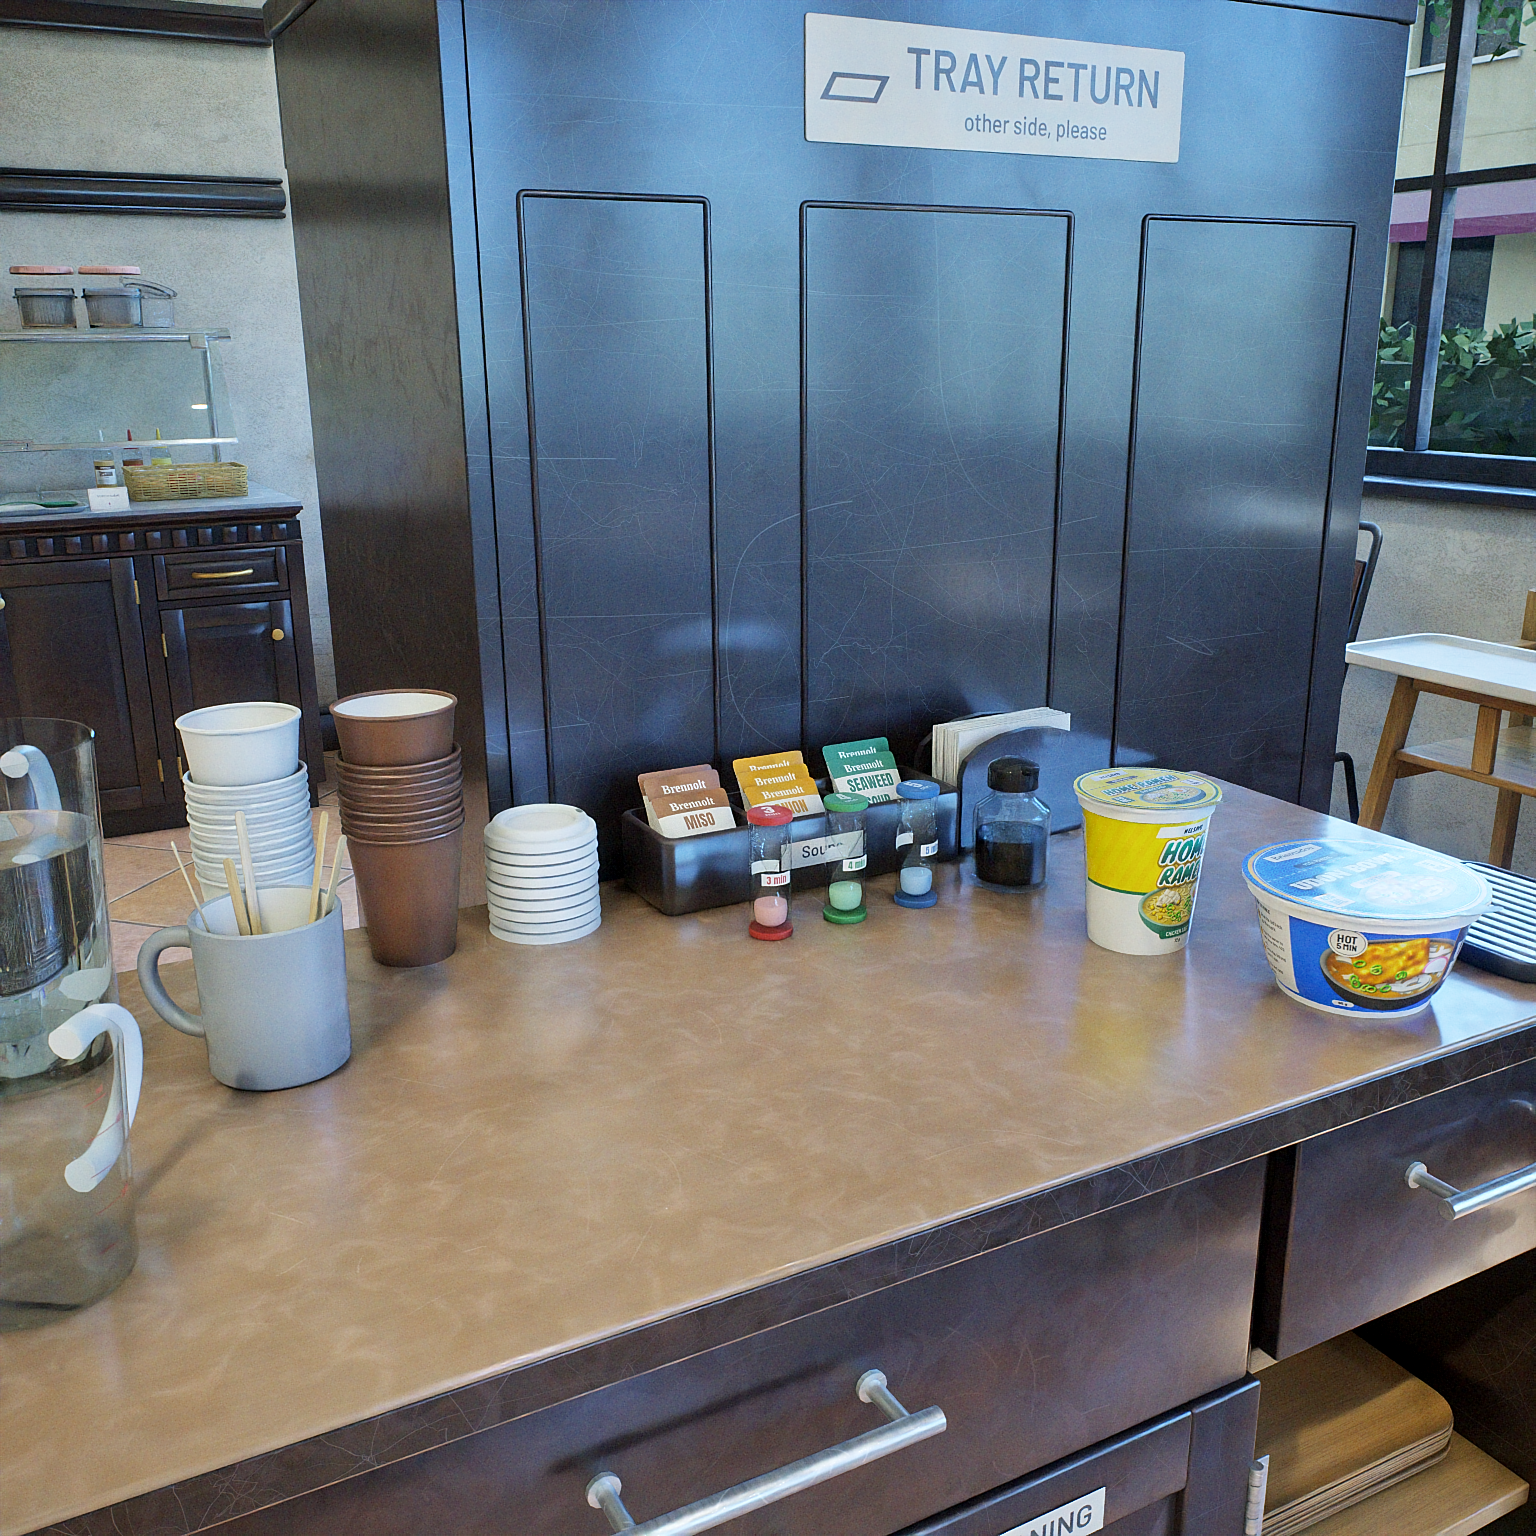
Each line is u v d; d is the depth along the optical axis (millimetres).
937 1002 918
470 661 1084
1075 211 1212
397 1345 609
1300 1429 1165
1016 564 1272
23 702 3724
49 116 4000
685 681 1148
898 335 1162
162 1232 688
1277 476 1393
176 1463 546
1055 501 1276
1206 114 1250
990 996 926
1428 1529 1105
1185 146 1248
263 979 794
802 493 1154
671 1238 679
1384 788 2679
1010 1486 796
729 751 1183
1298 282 1345
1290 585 1436
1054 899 1084
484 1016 905
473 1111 793
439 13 947
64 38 3972
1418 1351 1227
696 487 1112
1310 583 1449
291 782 907
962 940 1012
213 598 3875
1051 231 1206
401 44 1016
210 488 3981
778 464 1140
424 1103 802
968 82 1134
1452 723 3141
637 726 1138
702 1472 685
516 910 1011
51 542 3655
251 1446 554
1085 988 936
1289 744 1492
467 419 1019
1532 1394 1135
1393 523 3198
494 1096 809
